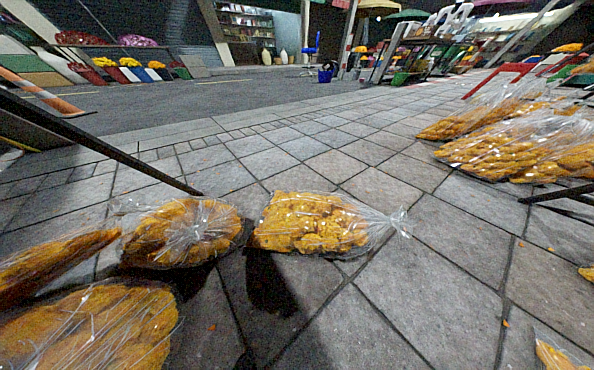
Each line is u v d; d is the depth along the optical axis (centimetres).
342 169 70.1
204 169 70.9
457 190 59.1
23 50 218.9
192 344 27.6
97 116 131.1
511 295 33.2
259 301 32.5
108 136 98.5
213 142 92.1
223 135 100.0
